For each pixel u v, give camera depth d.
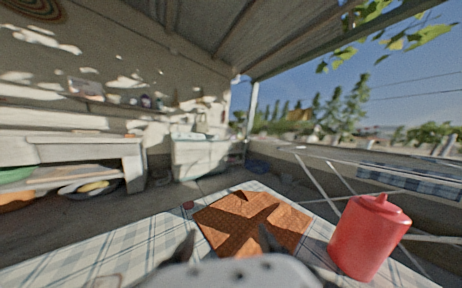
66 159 0.787
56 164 1.034
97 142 0.829
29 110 0.882
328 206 1.156
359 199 0.161
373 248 0.138
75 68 0.960
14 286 0.123
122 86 1.162
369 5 0.946
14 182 0.760
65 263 0.146
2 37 0.753
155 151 1.519
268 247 0.092
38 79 0.871
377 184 1.047
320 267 0.165
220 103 1.953
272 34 1.227
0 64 0.772
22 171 0.778
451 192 0.369
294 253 0.182
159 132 1.488
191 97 1.622
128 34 1.093
